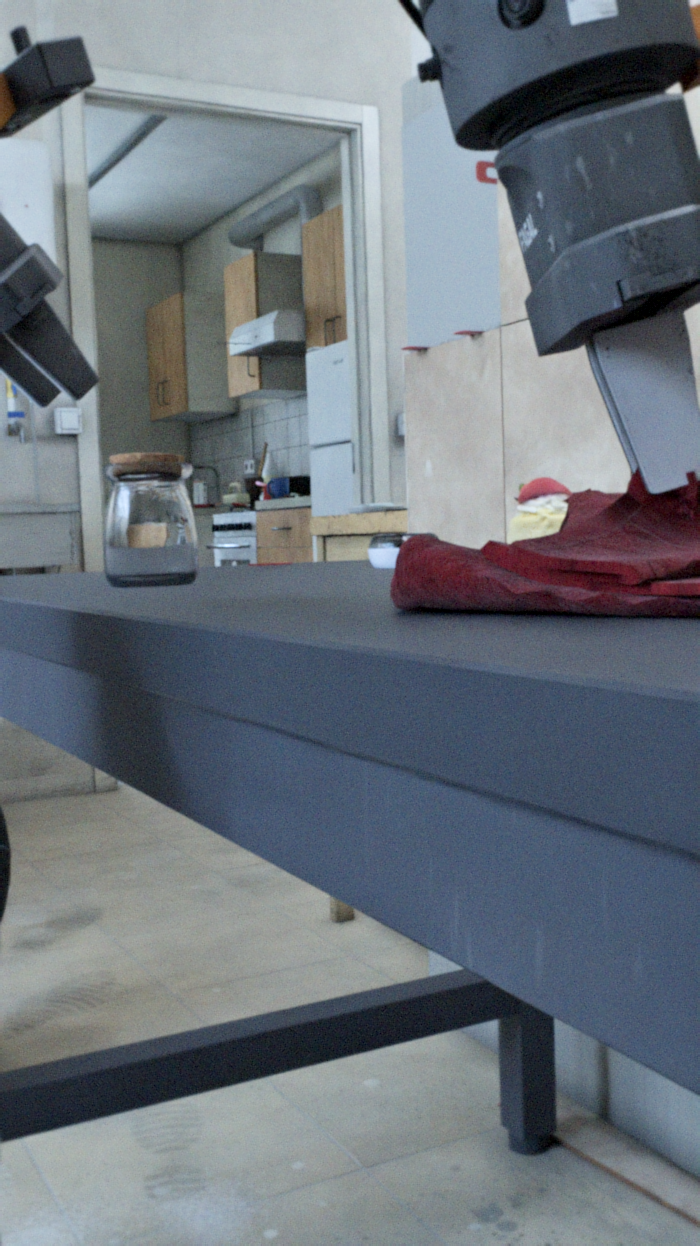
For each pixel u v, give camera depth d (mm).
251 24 3838
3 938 2374
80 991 2079
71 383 745
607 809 236
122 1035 1888
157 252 7568
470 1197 1395
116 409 7498
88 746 604
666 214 385
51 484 3622
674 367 438
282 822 399
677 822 219
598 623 371
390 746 311
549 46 397
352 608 489
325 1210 1379
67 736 639
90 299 3638
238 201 6712
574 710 243
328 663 339
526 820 277
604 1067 1557
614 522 440
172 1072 1265
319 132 4018
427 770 295
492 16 403
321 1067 1749
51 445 3616
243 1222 1360
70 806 3546
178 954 2247
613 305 392
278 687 370
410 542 438
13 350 772
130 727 540
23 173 3219
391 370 4125
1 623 718
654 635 325
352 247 4089
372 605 504
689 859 231
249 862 2866
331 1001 1390
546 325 456
